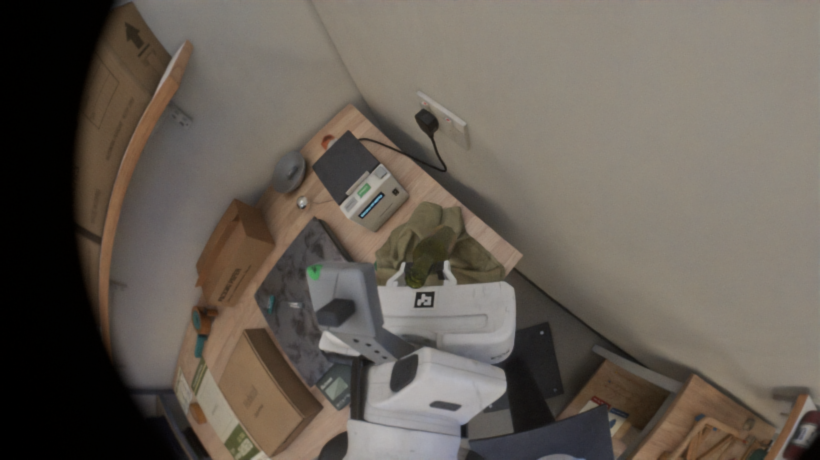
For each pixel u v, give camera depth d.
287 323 0.401
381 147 0.650
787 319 0.100
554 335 1.211
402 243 0.501
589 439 0.343
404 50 0.317
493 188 0.511
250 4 0.278
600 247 0.353
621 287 0.410
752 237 0.120
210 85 0.300
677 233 0.198
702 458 0.208
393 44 0.324
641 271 0.308
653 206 0.203
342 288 0.097
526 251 0.754
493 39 0.194
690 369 0.473
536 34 0.161
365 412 0.102
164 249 0.275
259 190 0.596
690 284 0.230
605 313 0.662
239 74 0.361
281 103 0.524
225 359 0.359
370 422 0.096
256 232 0.480
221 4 0.212
